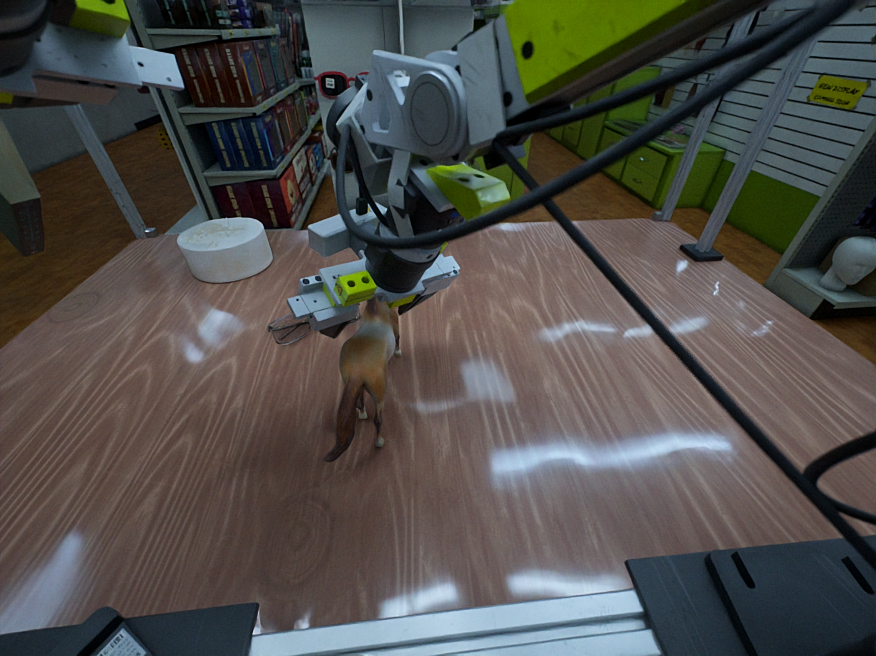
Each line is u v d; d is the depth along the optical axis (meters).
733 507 0.384
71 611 0.313
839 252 1.871
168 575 0.333
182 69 1.911
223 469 0.412
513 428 0.457
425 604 0.318
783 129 2.520
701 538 0.361
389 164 0.298
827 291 1.943
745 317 0.637
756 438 0.161
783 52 0.099
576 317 0.633
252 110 2.021
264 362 0.542
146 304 0.652
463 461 0.421
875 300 1.884
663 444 0.441
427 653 0.268
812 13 0.101
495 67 0.179
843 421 0.470
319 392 0.499
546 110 0.231
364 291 0.327
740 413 0.162
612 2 0.135
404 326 0.610
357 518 0.372
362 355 0.378
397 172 0.268
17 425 0.456
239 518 0.371
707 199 3.167
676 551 0.352
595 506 0.383
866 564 0.295
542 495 0.392
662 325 0.171
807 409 0.484
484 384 0.512
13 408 0.475
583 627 0.280
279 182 2.285
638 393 0.502
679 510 0.381
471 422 0.463
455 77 0.195
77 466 0.414
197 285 0.700
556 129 5.018
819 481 0.408
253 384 0.509
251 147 2.163
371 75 0.235
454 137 0.208
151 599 0.320
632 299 0.175
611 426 0.460
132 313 0.631
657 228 0.917
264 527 0.365
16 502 0.383
